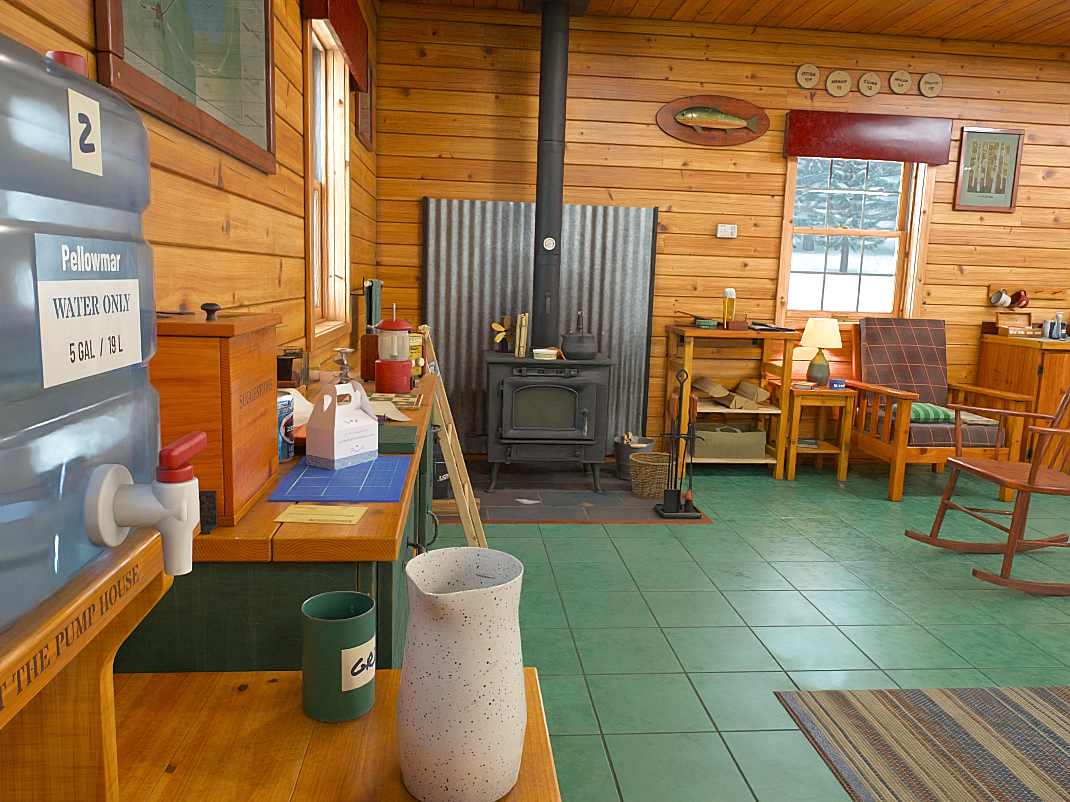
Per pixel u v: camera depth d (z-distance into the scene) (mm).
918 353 4942
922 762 1981
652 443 4642
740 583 3136
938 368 4953
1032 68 4991
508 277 4848
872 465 5295
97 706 614
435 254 4795
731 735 2081
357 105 3755
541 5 4271
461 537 3576
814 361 4960
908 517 4120
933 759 1995
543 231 4375
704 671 2418
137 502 449
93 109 435
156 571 535
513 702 690
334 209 3491
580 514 3961
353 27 2992
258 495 1095
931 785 1890
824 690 2325
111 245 460
